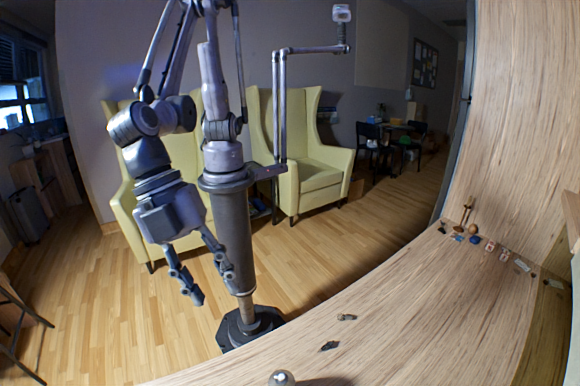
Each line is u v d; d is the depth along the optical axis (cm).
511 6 47.6
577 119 39.8
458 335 45.4
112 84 138.2
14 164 135.4
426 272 69.9
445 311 53.7
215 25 40.3
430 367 39.3
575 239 26.6
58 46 102.9
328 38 223.4
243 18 171.0
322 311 59.5
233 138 55.4
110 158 156.7
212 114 50.5
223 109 50.6
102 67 129.0
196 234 139.6
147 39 139.2
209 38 40.1
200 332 99.4
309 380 41.1
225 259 27.3
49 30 192.9
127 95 147.7
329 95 253.7
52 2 132.2
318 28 212.3
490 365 34.2
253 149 213.7
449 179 104.6
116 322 96.6
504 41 56.8
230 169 56.3
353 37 240.2
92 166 150.0
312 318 57.4
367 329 52.7
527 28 46.1
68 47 107.9
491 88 68.9
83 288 113.5
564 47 35.8
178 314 108.3
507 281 57.9
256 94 178.9
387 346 47.2
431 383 35.5
